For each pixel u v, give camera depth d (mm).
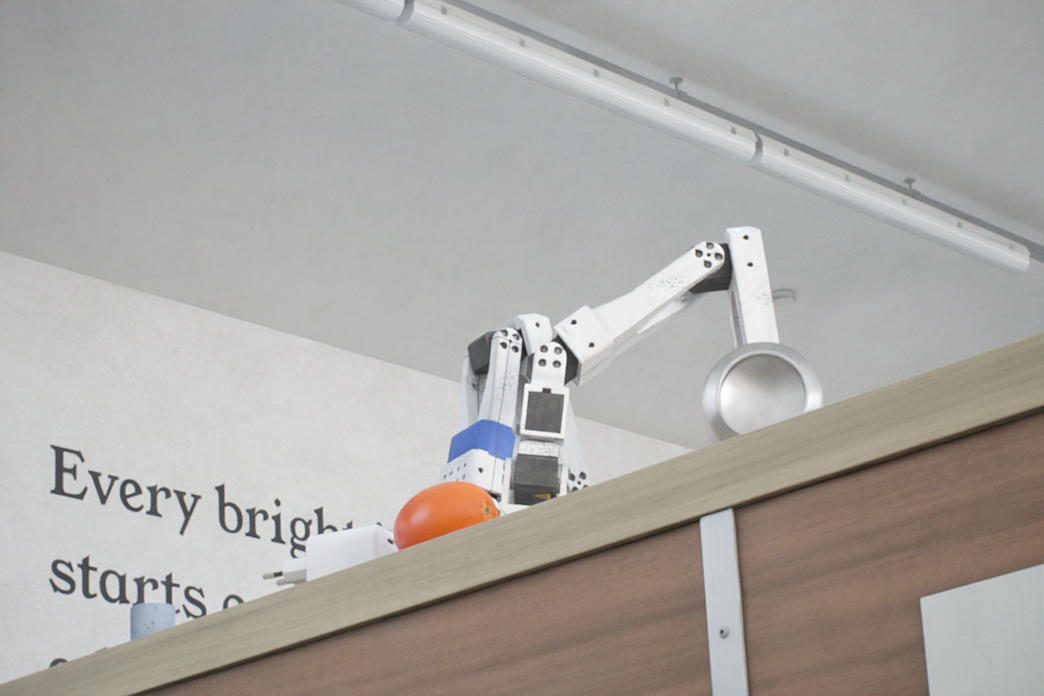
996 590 1280
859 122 9030
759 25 8324
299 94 8617
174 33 8176
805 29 8365
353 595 1604
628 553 1460
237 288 10144
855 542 1351
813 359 11207
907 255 10173
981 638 1280
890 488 1343
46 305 9771
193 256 9829
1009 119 9065
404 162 9150
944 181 9531
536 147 9090
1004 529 1288
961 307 10722
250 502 10221
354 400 10778
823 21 8319
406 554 1578
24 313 9687
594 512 1477
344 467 10633
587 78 8243
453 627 1545
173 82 8489
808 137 9123
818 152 9091
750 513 1405
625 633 1449
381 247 9840
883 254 10151
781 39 8422
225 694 1678
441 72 8521
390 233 9722
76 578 9520
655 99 8462
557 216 9653
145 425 9952
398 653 1574
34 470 9521
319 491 10498
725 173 9371
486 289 10282
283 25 8165
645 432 11992
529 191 9433
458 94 8677
